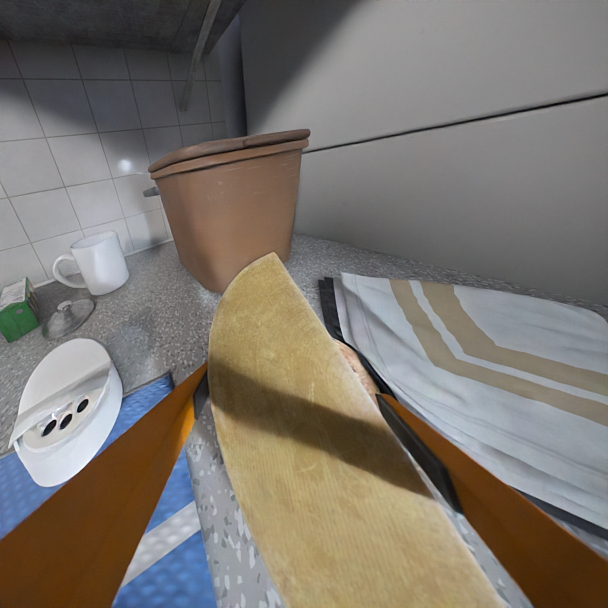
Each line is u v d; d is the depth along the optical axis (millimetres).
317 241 318
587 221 157
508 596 61
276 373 78
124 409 132
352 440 59
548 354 111
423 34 203
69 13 262
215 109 455
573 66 146
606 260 154
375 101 251
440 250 236
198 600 68
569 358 108
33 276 362
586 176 152
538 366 107
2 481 109
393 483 52
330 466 58
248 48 407
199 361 157
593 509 68
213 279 229
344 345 120
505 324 132
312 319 83
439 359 120
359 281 196
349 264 242
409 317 150
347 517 52
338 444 60
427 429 58
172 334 190
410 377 113
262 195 212
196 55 320
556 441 83
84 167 361
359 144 281
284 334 85
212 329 103
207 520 85
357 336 143
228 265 220
